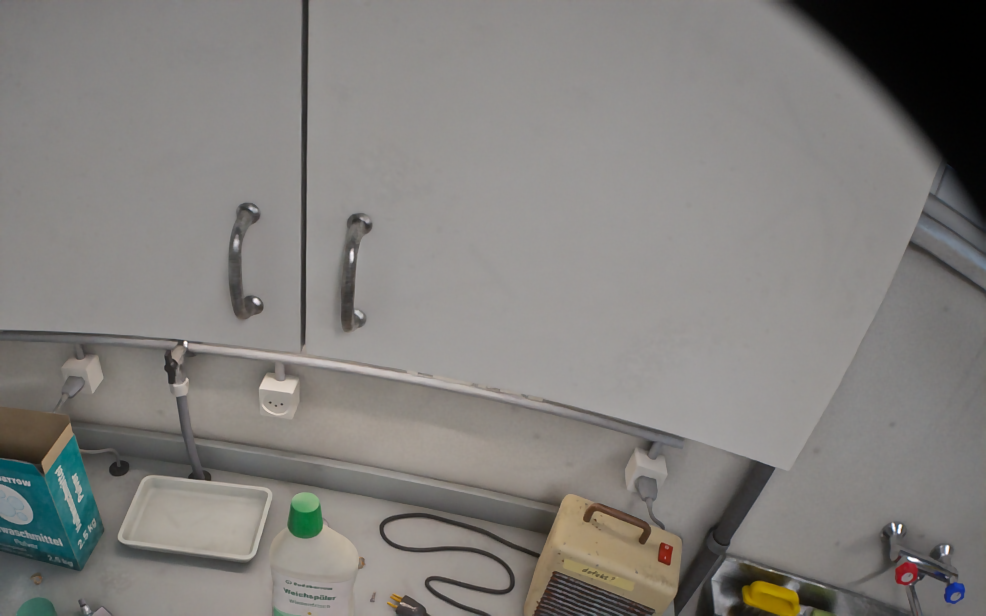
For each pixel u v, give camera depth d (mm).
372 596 1104
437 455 1131
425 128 412
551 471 1091
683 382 530
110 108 434
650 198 404
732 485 989
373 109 407
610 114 359
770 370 484
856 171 305
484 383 600
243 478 1248
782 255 395
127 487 1237
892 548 906
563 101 362
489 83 367
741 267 420
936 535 883
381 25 346
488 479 1145
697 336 488
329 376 1048
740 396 518
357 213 486
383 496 1216
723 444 567
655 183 392
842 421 806
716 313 463
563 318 519
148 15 359
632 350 522
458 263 505
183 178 487
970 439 705
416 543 1169
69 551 1089
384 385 1037
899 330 643
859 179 309
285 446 1199
